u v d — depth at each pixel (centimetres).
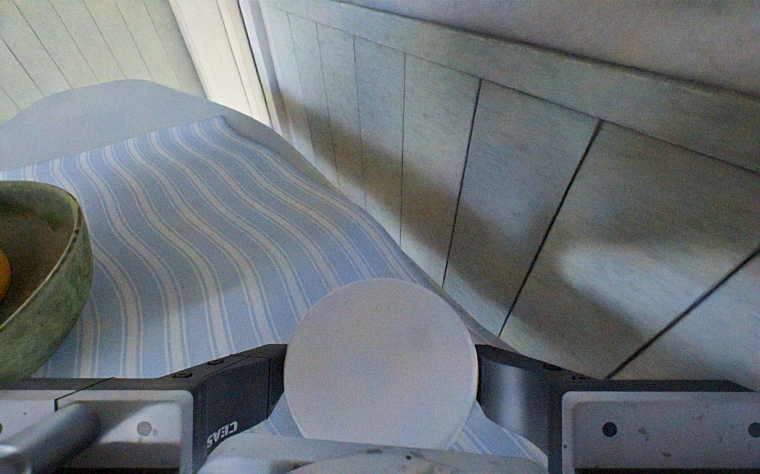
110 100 48.8
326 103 49.8
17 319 13.3
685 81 15.5
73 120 43.7
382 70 34.6
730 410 6.3
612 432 6.2
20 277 20.7
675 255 18.9
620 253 21.6
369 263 23.5
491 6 22.4
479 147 28.0
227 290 22.1
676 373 21.9
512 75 22.0
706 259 17.8
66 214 19.7
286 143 37.6
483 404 11.8
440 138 31.6
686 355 20.8
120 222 27.6
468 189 31.3
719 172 15.8
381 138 40.6
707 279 18.1
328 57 43.2
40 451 5.1
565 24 19.2
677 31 15.4
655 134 16.9
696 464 6.2
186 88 152.8
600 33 17.9
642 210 19.4
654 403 6.2
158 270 23.6
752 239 15.9
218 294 21.9
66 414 5.8
